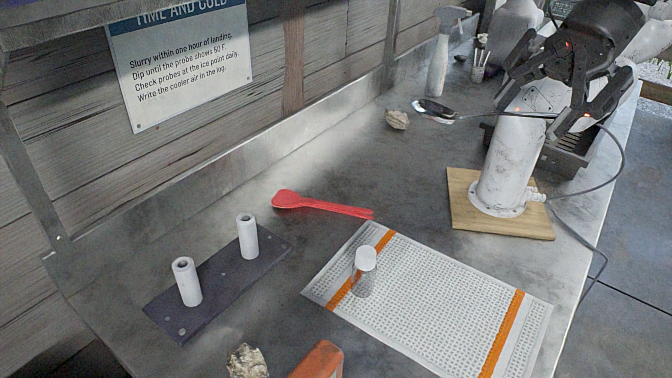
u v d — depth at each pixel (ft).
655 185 7.951
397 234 2.657
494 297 2.283
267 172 3.157
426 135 3.663
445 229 2.720
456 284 2.350
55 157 2.178
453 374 1.922
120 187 2.593
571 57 1.501
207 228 2.660
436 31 5.616
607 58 1.417
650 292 5.834
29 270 2.296
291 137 3.295
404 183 3.100
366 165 3.269
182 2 1.333
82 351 2.844
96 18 1.134
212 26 2.661
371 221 2.746
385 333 2.090
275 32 3.161
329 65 3.937
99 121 2.306
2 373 2.382
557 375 4.824
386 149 3.461
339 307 2.207
